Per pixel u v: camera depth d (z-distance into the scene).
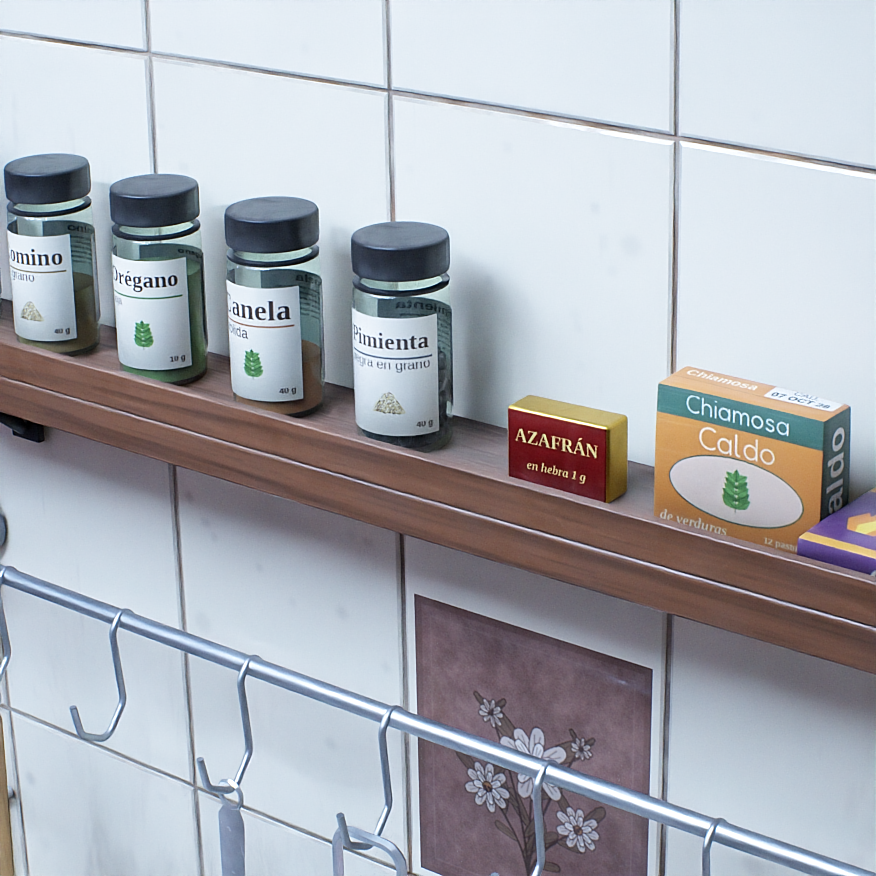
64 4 1.173
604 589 0.947
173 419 1.078
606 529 0.938
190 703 1.277
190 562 1.240
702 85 0.954
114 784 1.340
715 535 0.908
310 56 1.081
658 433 0.949
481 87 1.025
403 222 1.039
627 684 1.076
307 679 1.139
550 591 1.088
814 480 0.908
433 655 1.148
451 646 1.139
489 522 0.975
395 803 1.196
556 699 1.106
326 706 1.207
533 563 0.967
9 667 1.370
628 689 1.076
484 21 1.013
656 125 0.974
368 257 1.009
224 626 1.238
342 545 1.164
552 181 1.017
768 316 0.968
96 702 1.327
